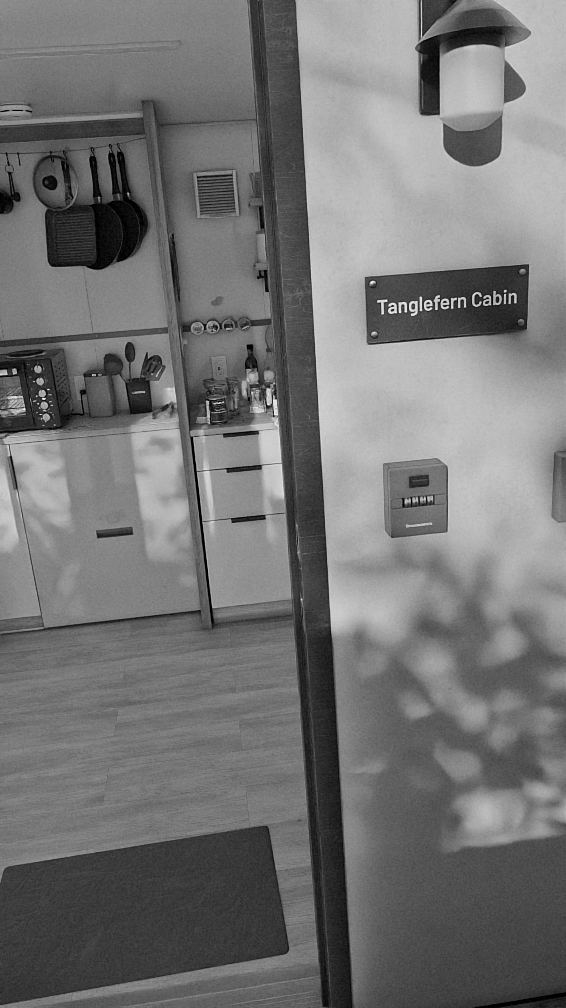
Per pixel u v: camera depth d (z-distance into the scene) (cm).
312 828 154.9
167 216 318.7
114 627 354.8
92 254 334.0
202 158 338.0
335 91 108.4
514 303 119.5
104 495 340.5
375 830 150.3
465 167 113.6
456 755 146.9
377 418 124.1
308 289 116.2
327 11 105.1
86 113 291.5
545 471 130.5
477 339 121.9
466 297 118.4
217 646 331.0
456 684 141.9
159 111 300.1
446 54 99.7
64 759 263.3
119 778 251.6
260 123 113.3
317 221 113.5
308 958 183.3
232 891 203.5
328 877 152.4
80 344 356.7
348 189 112.6
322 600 133.0
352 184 112.5
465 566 134.4
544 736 147.9
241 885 205.2
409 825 150.9
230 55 221.7
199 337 362.0
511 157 113.9
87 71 228.1
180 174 339.0
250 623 349.1
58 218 336.0
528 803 152.7
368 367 121.3
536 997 173.2
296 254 114.4
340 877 152.7
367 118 109.9
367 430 124.5
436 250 116.9
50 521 341.4
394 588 134.1
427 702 142.4
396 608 135.4
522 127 112.7
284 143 109.5
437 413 125.0
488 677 142.2
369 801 148.0
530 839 155.6
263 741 265.1
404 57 108.0
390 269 116.9
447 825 152.0
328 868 151.6
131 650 332.9
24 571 347.3
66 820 234.5
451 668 140.7
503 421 126.8
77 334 355.2
